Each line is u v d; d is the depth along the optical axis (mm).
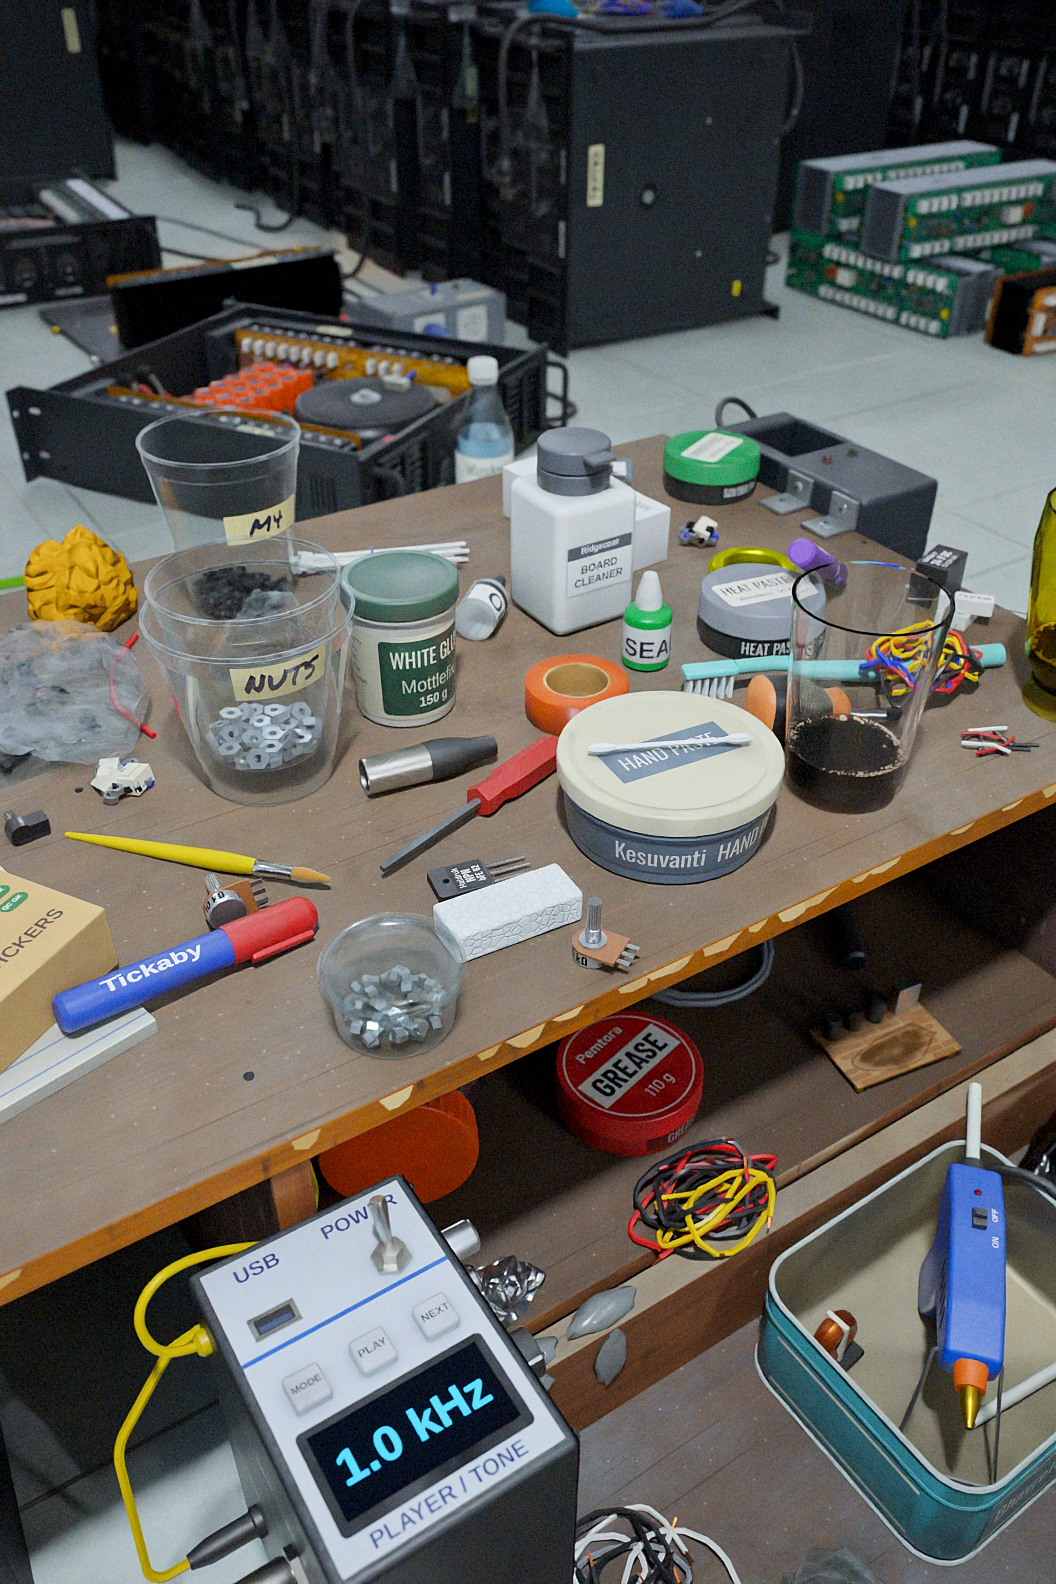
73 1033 515
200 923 579
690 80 2129
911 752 690
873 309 2472
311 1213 516
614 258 2231
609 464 754
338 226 3023
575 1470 439
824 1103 776
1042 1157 780
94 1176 468
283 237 3001
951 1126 767
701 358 2292
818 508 940
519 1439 430
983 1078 792
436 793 659
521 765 652
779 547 892
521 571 795
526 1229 705
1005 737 701
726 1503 668
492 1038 523
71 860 615
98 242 2580
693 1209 688
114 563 794
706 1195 710
